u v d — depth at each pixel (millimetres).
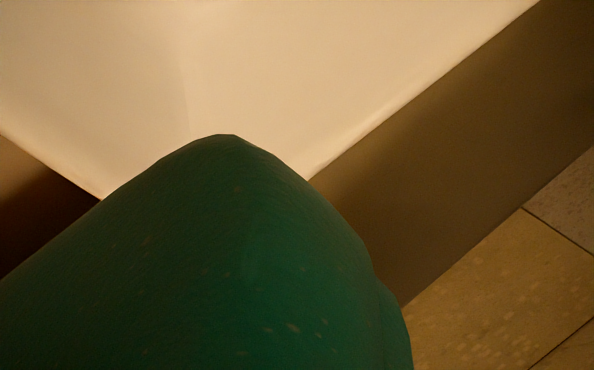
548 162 307
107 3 212
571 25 280
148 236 58
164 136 215
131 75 213
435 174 298
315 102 213
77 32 205
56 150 197
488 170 303
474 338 1386
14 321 63
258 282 51
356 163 289
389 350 56
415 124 286
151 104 215
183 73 222
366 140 285
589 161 924
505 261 1316
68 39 202
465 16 205
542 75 288
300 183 60
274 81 217
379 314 56
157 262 56
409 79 208
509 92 288
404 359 57
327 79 213
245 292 51
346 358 51
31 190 266
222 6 221
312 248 55
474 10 204
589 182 939
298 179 60
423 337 1358
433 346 1374
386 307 59
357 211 299
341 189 293
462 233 315
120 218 62
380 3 211
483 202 310
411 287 323
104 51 209
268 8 219
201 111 221
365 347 53
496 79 284
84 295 59
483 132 294
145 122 212
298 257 54
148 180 64
